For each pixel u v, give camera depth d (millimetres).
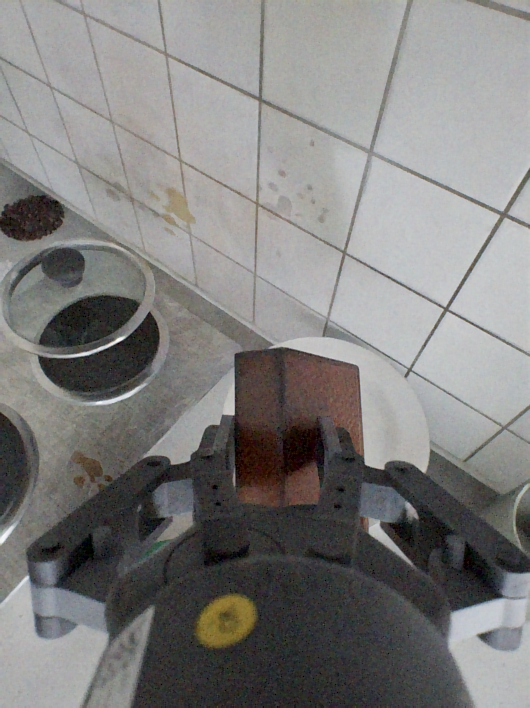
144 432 522
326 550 114
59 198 720
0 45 545
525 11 229
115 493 149
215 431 206
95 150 569
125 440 516
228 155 427
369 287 426
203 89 392
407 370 473
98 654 414
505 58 247
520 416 417
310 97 333
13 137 690
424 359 446
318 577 82
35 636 420
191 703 62
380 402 460
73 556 125
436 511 143
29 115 614
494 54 248
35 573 121
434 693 69
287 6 301
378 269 404
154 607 84
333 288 459
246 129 392
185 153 464
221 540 117
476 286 352
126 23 398
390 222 362
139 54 412
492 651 429
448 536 132
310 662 66
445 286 371
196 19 351
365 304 446
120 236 683
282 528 135
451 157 299
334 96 321
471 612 118
